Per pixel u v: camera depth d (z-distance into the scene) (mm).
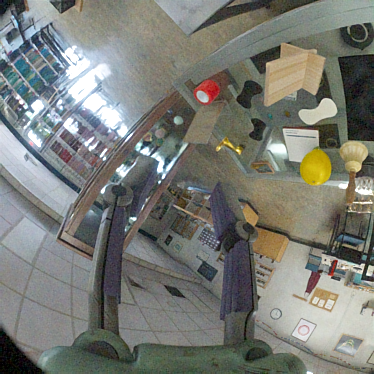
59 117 2289
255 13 753
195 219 5370
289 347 2272
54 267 1439
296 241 4527
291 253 4380
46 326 564
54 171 5330
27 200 2113
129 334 1279
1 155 1797
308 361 1585
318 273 3411
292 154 470
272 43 250
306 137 385
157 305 2451
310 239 3882
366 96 200
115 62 1908
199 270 5977
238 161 725
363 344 1240
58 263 1589
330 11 133
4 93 1266
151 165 82
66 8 566
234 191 96
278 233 4729
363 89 195
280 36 228
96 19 1217
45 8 1000
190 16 303
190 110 1273
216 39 1082
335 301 2598
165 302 2745
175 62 1505
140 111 2906
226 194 90
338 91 550
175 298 3202
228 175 3272
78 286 1517
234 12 430
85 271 1985
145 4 943
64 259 1798
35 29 1610
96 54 1890
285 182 2353
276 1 610
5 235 965
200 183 4785
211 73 399
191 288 4513
